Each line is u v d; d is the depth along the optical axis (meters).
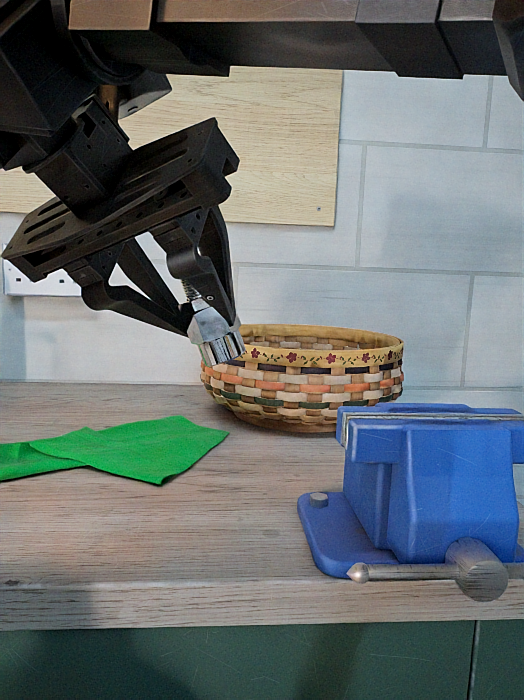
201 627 0.442
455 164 1.020
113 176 0.298
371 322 1.053
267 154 0.976
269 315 1.034
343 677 0.460
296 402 0.711
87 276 0.329
